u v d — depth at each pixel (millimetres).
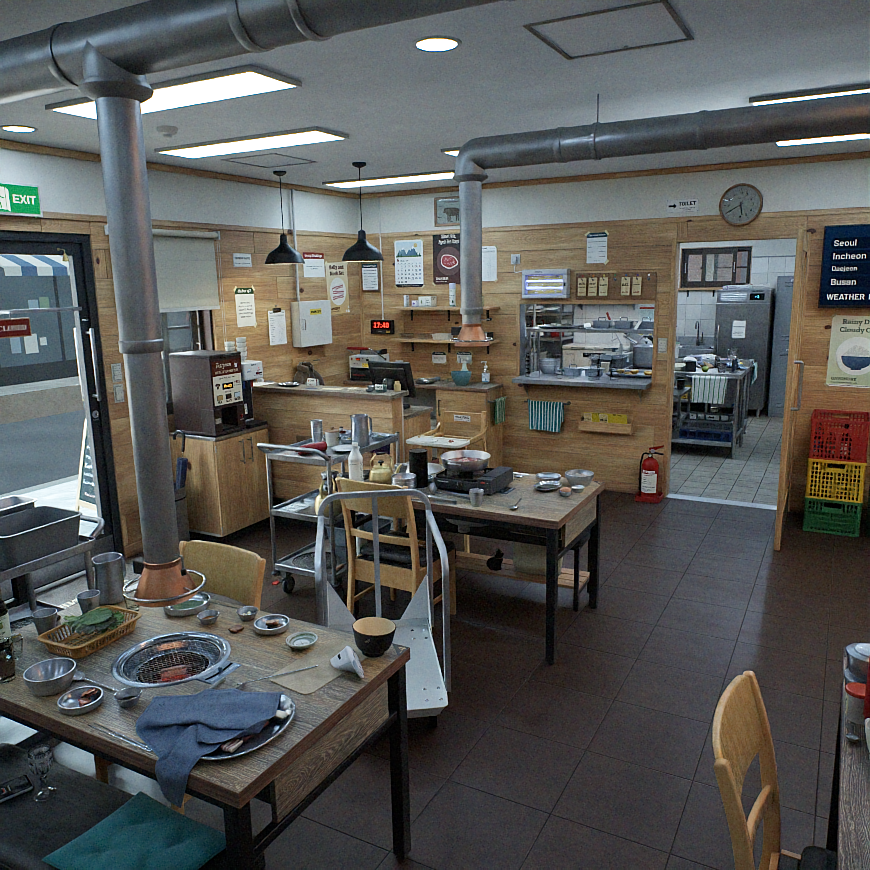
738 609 4136
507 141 3515
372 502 3505
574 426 6504
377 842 2476
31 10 2201
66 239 4541
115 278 1982
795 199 5395
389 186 6531
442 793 2705
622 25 2436
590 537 4105
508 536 4232
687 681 3416
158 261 5115
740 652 3667
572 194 6145
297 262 5549
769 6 2288
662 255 5897
